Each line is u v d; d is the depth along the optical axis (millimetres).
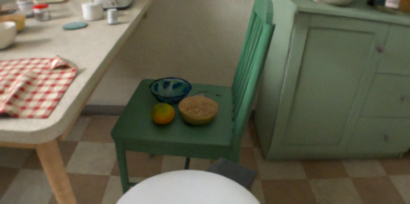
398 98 1286
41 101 519
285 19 1214
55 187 582
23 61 677
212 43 1567
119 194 1249
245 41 1099
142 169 1398
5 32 714
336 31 1112
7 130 438
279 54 1303
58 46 775
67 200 614
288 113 1314
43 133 452
